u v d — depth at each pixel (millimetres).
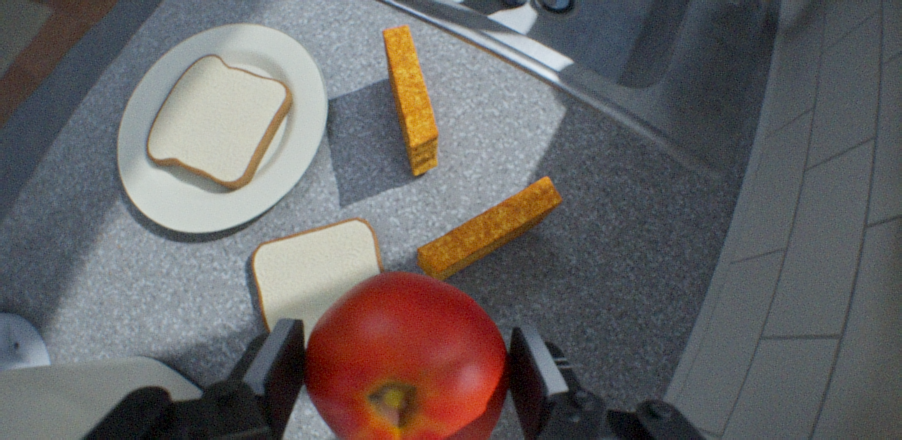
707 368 311
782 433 202
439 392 112
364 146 357
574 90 378
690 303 347
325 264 321
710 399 286
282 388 109
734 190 374
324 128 359
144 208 316
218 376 309
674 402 326
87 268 317
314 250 323
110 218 328
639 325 340
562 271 346
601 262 349
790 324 243
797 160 316
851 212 228
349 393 114
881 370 160
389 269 337
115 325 309
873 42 260
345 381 113
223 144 327
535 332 133
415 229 345
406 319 116
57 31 1353
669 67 395
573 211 357
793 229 286
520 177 360
